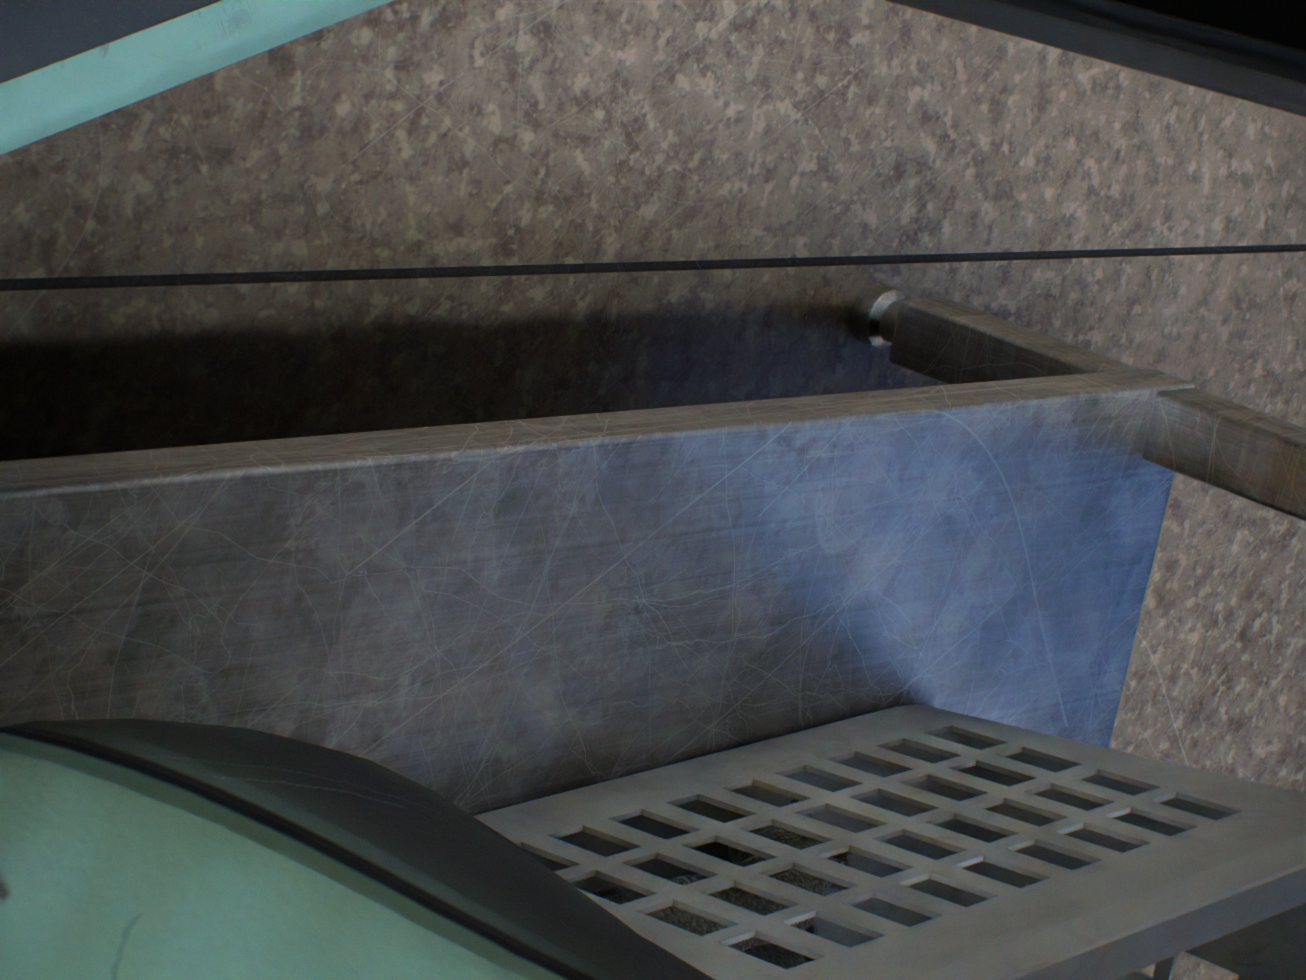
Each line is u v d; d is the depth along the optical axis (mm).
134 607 991
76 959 84
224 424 1261
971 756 1265
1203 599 1932
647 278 1429
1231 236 1811
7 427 1178
